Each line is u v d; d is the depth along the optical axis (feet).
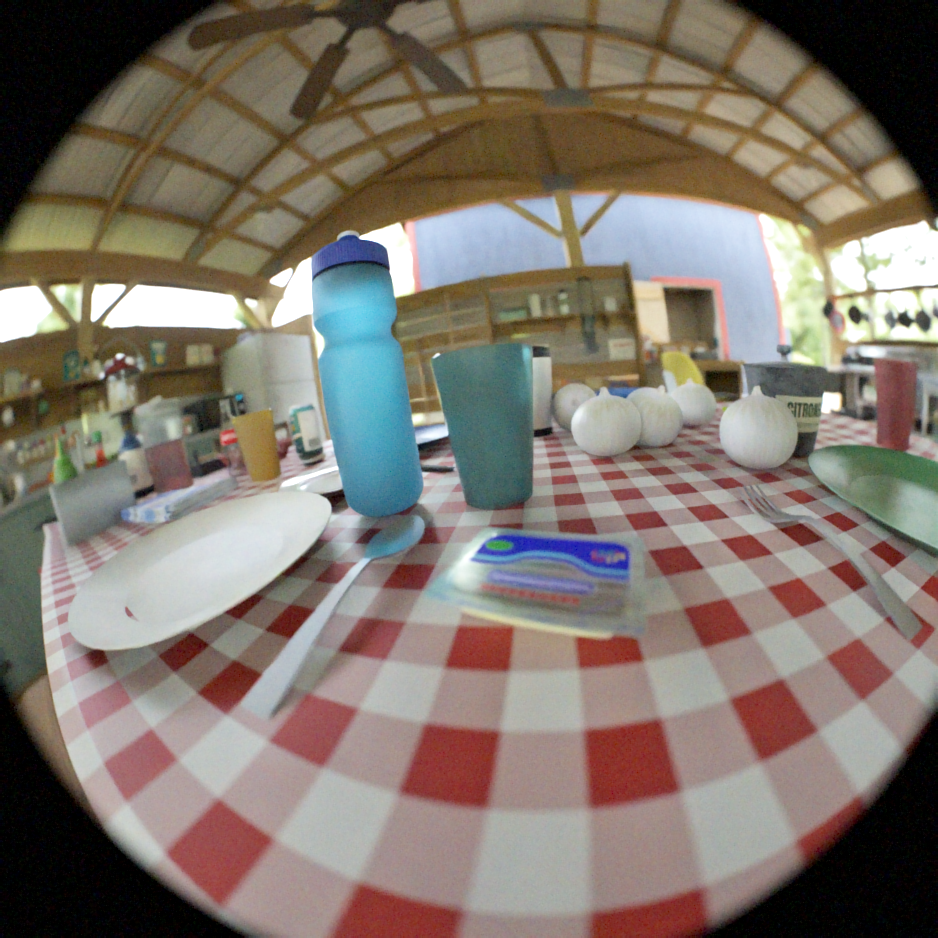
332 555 0.632
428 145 6.836
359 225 8.200
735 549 0.410
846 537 0.286
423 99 3.608
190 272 5.551
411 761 0.191
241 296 8.074
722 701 0.178
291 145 4.533
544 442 1.487
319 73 1.362
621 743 0.180
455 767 0.185
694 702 0.194
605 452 1.041
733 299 9.616
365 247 0.630
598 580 0.365
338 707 0.254
